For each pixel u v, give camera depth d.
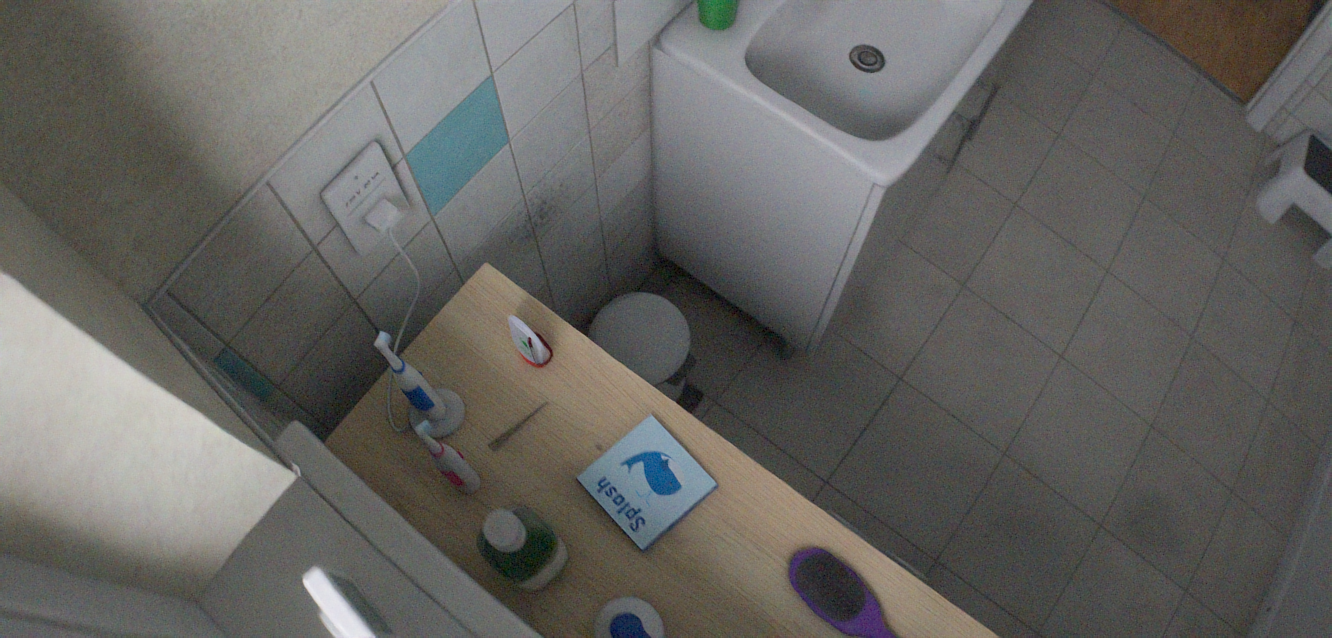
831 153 1.248
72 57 0.508
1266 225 2.180
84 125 0.557
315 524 0.676
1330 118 2.045
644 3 1.209
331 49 0.765
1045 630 1.778
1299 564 1.673
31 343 0.356
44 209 0.565
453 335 1.125
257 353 0.951
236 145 0.733
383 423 1.080
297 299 0.962
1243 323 2.060
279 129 0.773
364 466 1.059
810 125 1.249
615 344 1.717
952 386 1.991
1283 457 1.918
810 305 1.704
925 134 1.248
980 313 2.059
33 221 0.521
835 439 1.944
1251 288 2.100
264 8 0.656
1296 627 1.517
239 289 0.856
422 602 0.656
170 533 0.564
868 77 1.456
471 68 0.977
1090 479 1.906
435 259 1.190
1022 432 1.950
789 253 1.593
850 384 1.991
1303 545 1.704
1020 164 2.222
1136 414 1.965
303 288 0.960
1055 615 1.790
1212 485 1.895
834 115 1.420
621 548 1.028
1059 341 2.035
